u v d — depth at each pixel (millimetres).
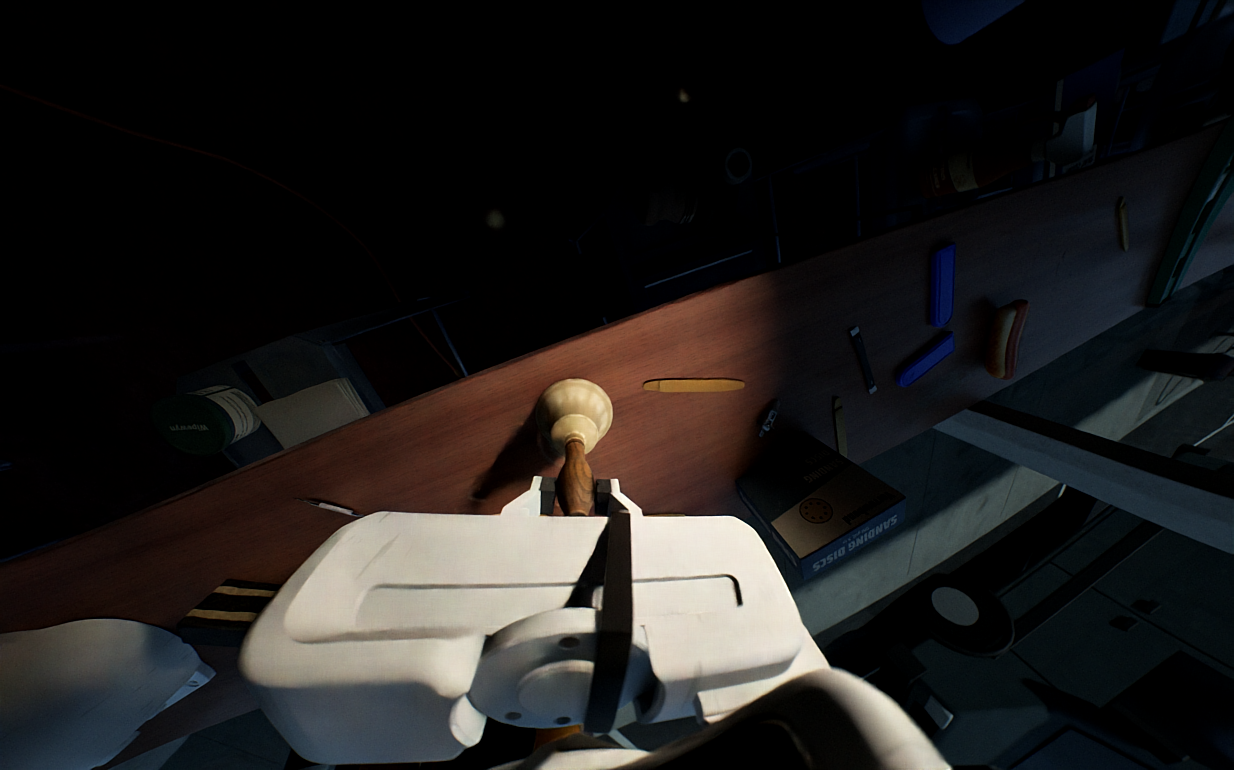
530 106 981
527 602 102
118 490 1069
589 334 287
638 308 590
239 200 872
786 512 324
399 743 75
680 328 304
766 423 357
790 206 1313
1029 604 2589
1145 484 309
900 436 450
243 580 289
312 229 956
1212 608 2088
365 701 67
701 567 126
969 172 526
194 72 737
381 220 1000
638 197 452
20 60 672
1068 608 2434
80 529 1083
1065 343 485
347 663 65
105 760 257
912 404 430
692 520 154
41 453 963
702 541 141
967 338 410
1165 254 472
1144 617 2175
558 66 955
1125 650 2069
